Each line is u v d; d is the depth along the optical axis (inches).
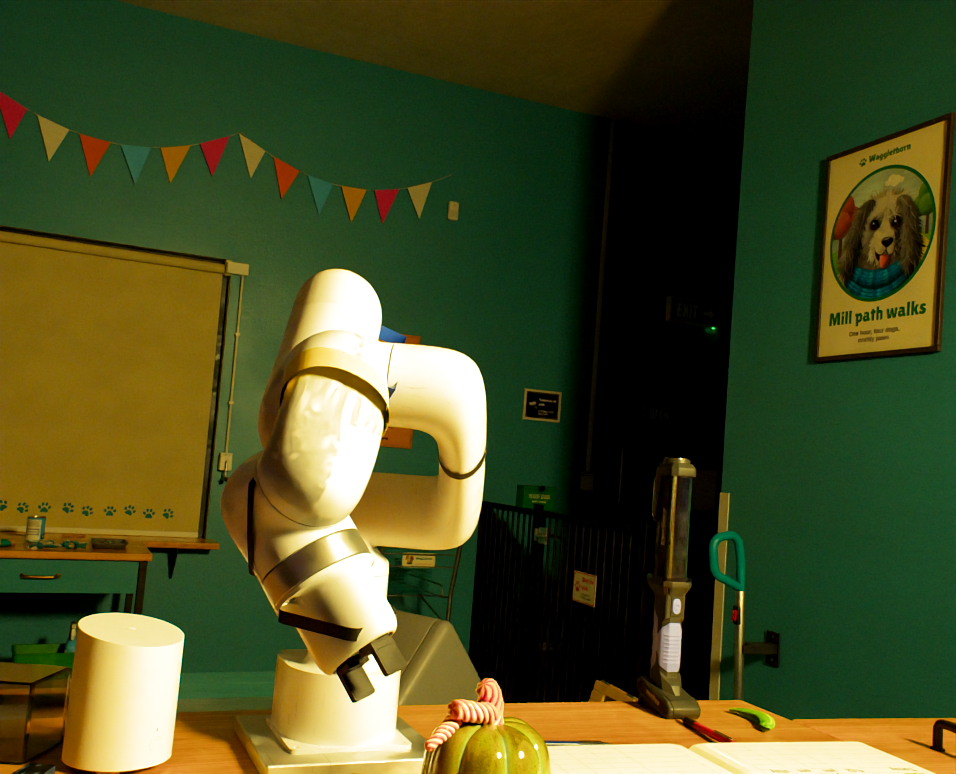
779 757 45.67
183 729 44.51
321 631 26.75
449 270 221.36
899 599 104.59
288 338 32.54
